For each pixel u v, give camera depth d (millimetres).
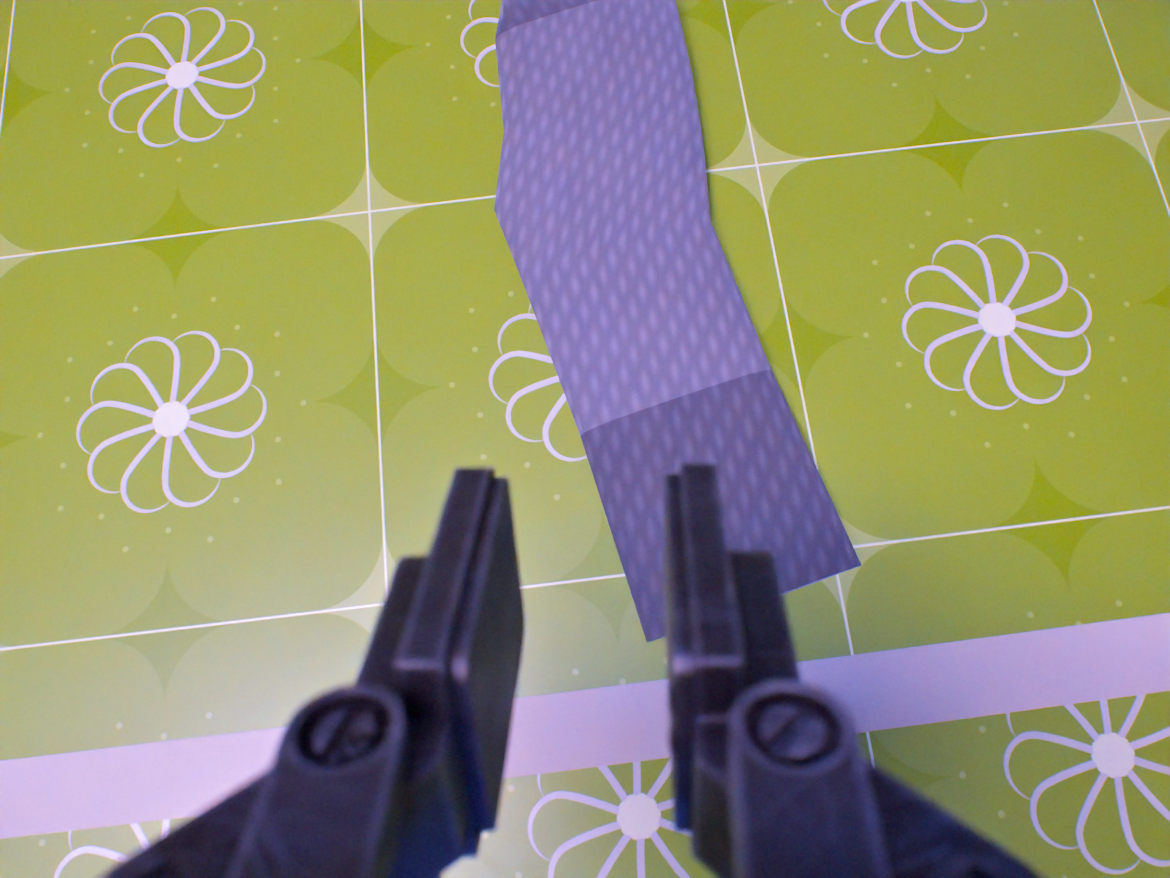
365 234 329
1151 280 314
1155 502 291
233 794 88
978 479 295
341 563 293
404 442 305
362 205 332
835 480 296
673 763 104
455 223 329
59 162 342
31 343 320
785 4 354
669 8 340
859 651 280
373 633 107
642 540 283
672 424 291
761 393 295
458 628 98
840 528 284
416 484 300
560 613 286
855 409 303
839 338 311
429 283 322
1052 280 315
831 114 338
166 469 304
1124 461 295
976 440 299
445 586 102
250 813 86
